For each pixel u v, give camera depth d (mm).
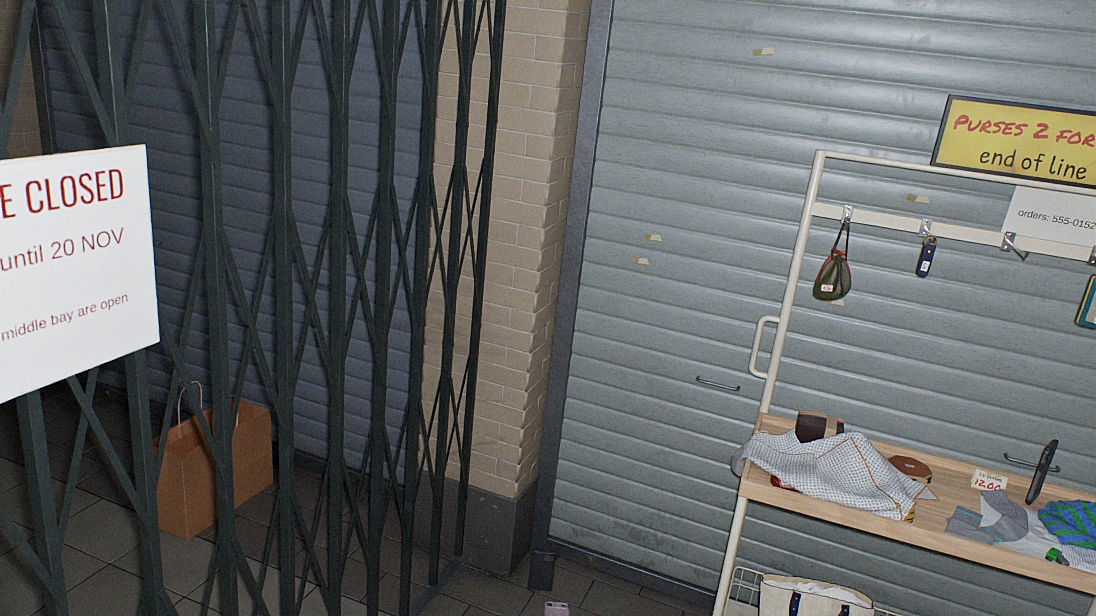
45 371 1034
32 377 1019
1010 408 2036
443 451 2298
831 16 1936
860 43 1931
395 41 1616
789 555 2392
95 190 1043
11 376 992
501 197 2201
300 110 2618
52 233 1000
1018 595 2161
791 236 2120
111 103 1052
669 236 2251
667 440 2438
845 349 2152
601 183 2284
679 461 2442
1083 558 1652
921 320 2055
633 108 2189
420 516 2647
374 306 2727
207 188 1251
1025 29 1796
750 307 2219
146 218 1129
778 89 2029
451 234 2080
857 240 2060
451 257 2100
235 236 2876
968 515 1761
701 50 2074
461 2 2084
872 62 1929
